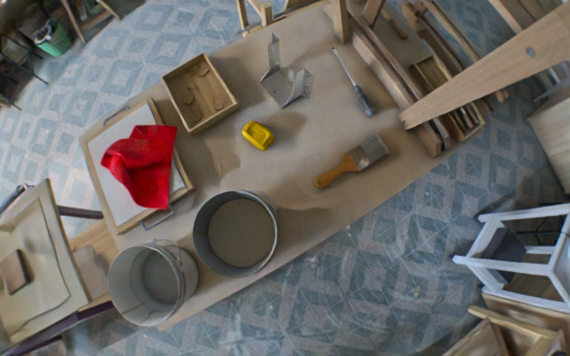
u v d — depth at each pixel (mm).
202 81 865
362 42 846
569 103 1295
